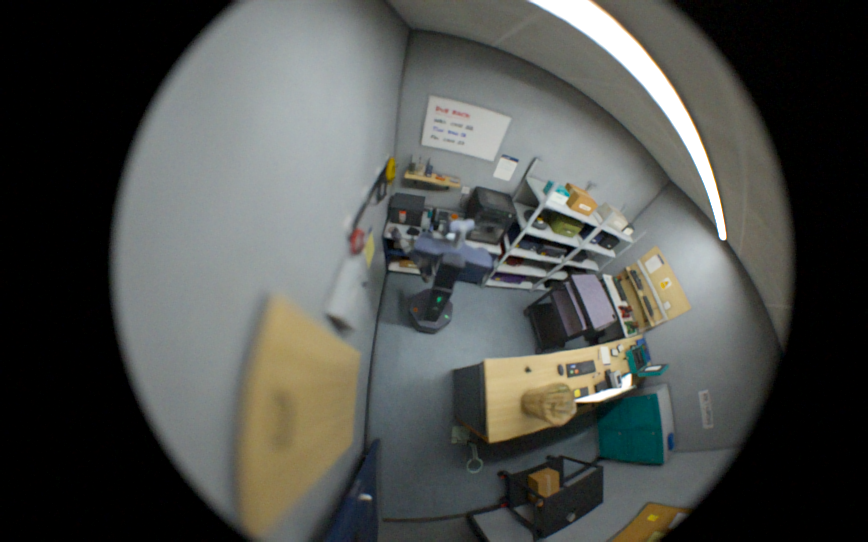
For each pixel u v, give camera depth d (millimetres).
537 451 1447
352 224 906
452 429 1516
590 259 2441
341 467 601
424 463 1231
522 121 1273
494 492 1094
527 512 781
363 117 671
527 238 1995
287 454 212
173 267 83
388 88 822
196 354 109
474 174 1758
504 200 1764
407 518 777
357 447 970
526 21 314
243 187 208
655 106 364
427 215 2030
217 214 160
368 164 951
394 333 2008
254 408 175
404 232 1850
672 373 1129
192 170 88
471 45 774
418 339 2040
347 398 732
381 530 613
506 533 550
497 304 2581
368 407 1459
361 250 1014
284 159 305
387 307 2167
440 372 1875
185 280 105
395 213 1774
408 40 723
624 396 1489
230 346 193
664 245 1578
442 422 1546
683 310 1208
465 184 1860
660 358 1370
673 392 1013
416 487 1041
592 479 717
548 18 243
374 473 861
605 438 1408
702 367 767
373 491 717
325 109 383
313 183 469
